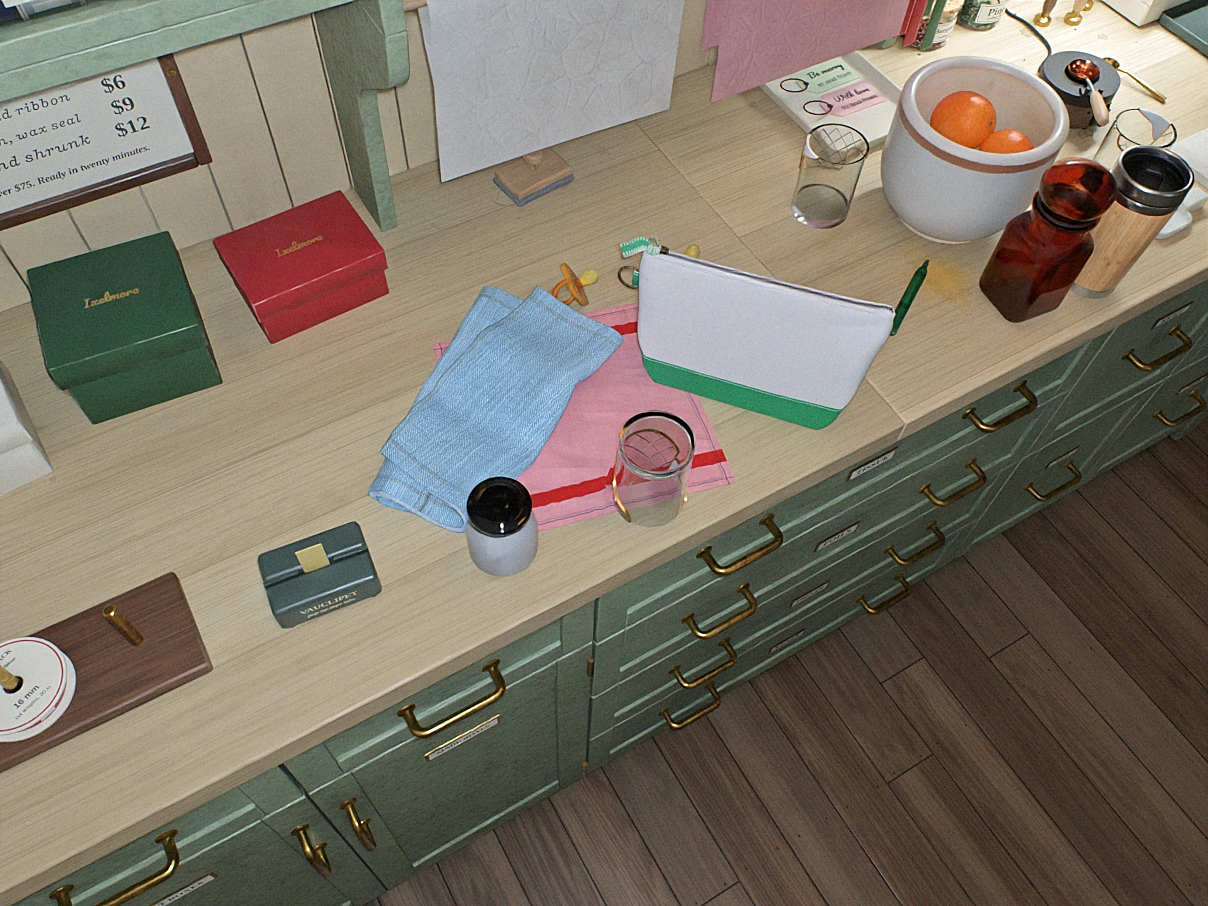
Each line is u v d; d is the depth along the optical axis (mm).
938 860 1710
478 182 1288
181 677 892
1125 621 1970
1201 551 2063
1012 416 1276
